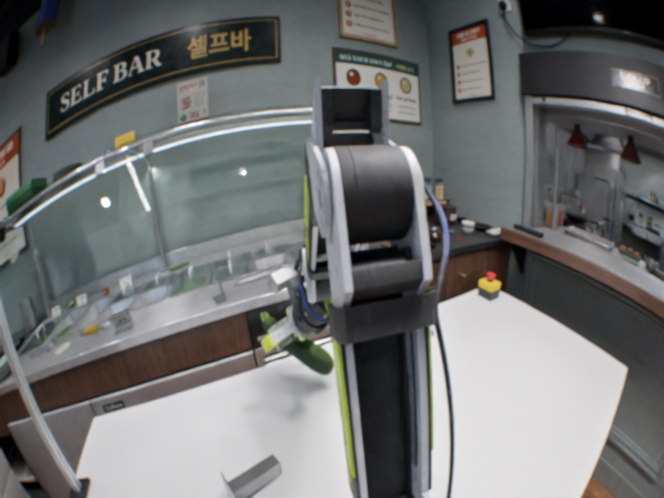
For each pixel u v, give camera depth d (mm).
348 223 156
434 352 719
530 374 589
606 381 489
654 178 2703
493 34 982
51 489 529
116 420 517
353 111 192
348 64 1305
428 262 161
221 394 626
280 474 445
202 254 1305
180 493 390
